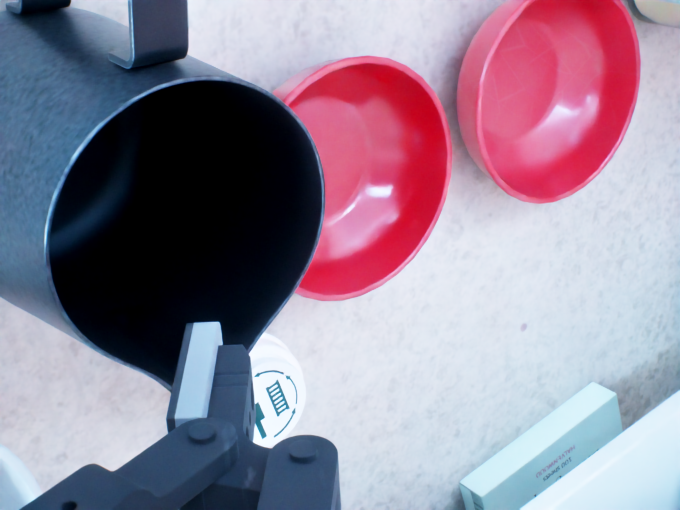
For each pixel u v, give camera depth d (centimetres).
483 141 46.6
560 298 56.9
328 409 50.4
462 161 50.7
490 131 50.4
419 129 46.0
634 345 61.3
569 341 58.2
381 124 46.3
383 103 45.7
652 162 57.9
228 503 21.3
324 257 46.1
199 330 25.0
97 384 43.5
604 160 51.1
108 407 44.0
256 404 37.7
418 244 46.3
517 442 57.8
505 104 50.5
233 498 21.2
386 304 50.6
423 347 52.6
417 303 51.6
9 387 41.5
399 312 51.1
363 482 52.9
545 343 57.2
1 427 41.7
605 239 57.6
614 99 51.5
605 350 60.1
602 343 59.8
